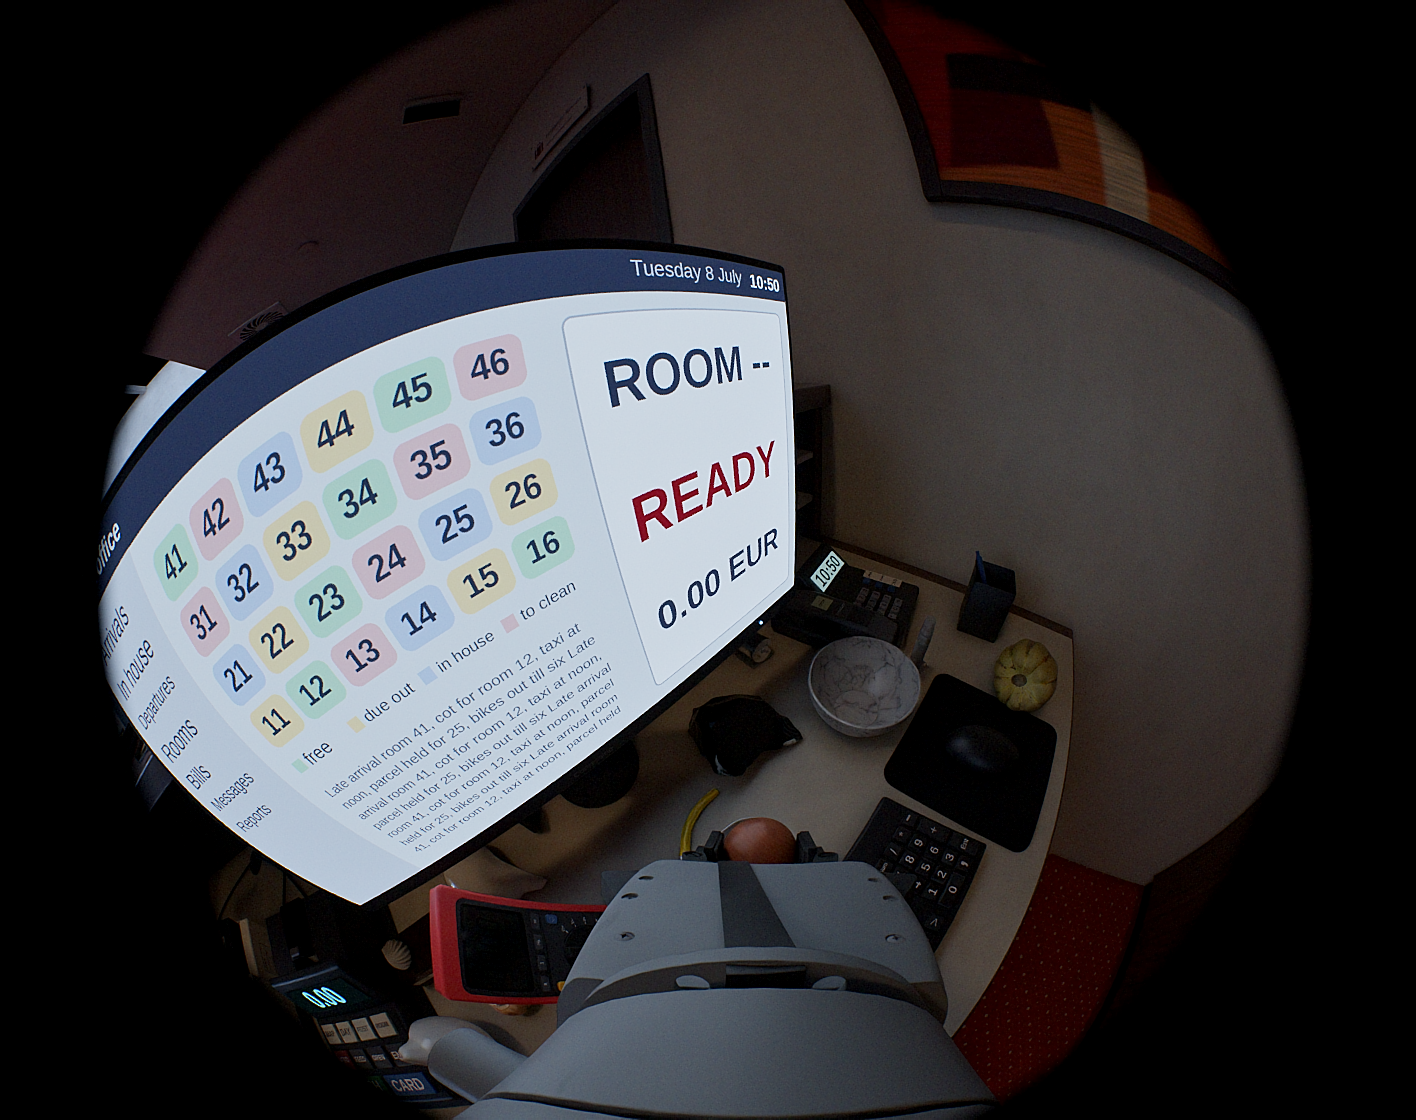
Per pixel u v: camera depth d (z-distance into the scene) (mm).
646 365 167
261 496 55
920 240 304
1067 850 441
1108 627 331
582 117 406
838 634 462
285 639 73
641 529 205
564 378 140
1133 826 250
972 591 419
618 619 214
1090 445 277
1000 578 433
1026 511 405
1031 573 434
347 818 96
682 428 200
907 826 246
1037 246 182
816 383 572
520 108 420
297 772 73
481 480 130
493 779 174
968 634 450
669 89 268
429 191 744
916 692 332
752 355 219
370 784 110
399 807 125
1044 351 271
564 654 192
